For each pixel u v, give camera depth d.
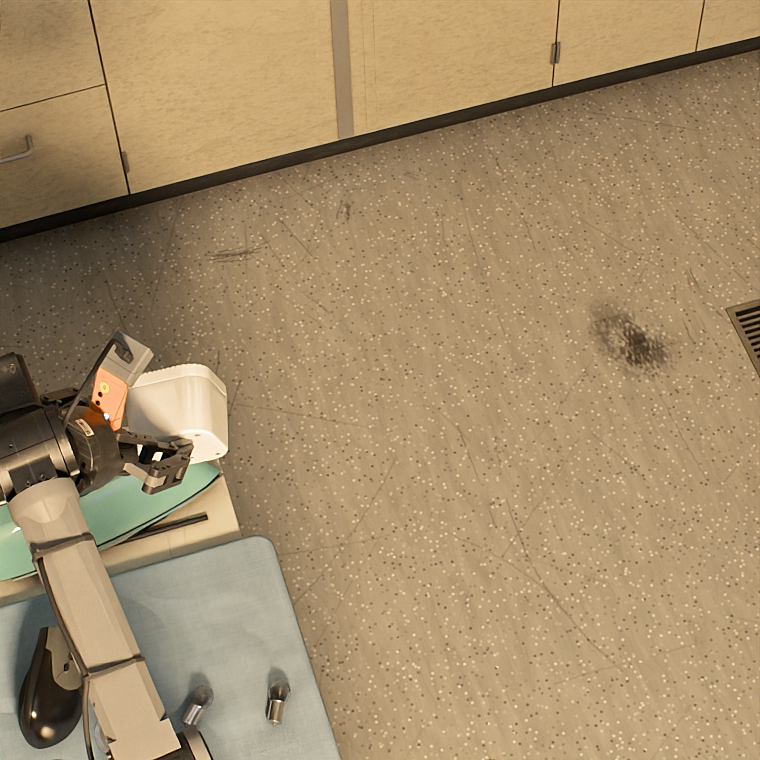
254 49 2.887
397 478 2.905
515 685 2.701
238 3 2.790
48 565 1.304
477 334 3.056
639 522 2.850
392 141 3.297
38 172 2.965
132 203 3.214
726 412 2.959
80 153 2.960
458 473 2.907
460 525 2.855
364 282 3.122
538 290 3.104
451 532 2.848
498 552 2.827
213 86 2.929
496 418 2.963
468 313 3.080
